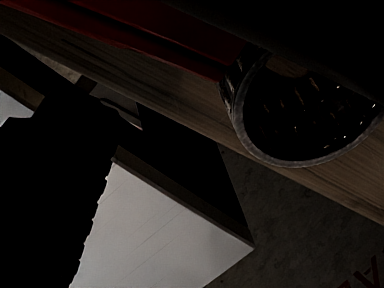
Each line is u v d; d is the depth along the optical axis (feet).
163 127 1.335
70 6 0.248
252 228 3.153
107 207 0.994
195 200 1.068
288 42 0.193
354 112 0.571
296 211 2.959
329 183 0.756
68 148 0.265
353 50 0.199
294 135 0.588
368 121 0.555
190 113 0.644
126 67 0.594
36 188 0.235
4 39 0.924
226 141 0.680
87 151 0.268
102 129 0.284
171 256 1.100
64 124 0.274
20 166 0.242
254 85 0.640
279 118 0.607
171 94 0.624
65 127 0.272
